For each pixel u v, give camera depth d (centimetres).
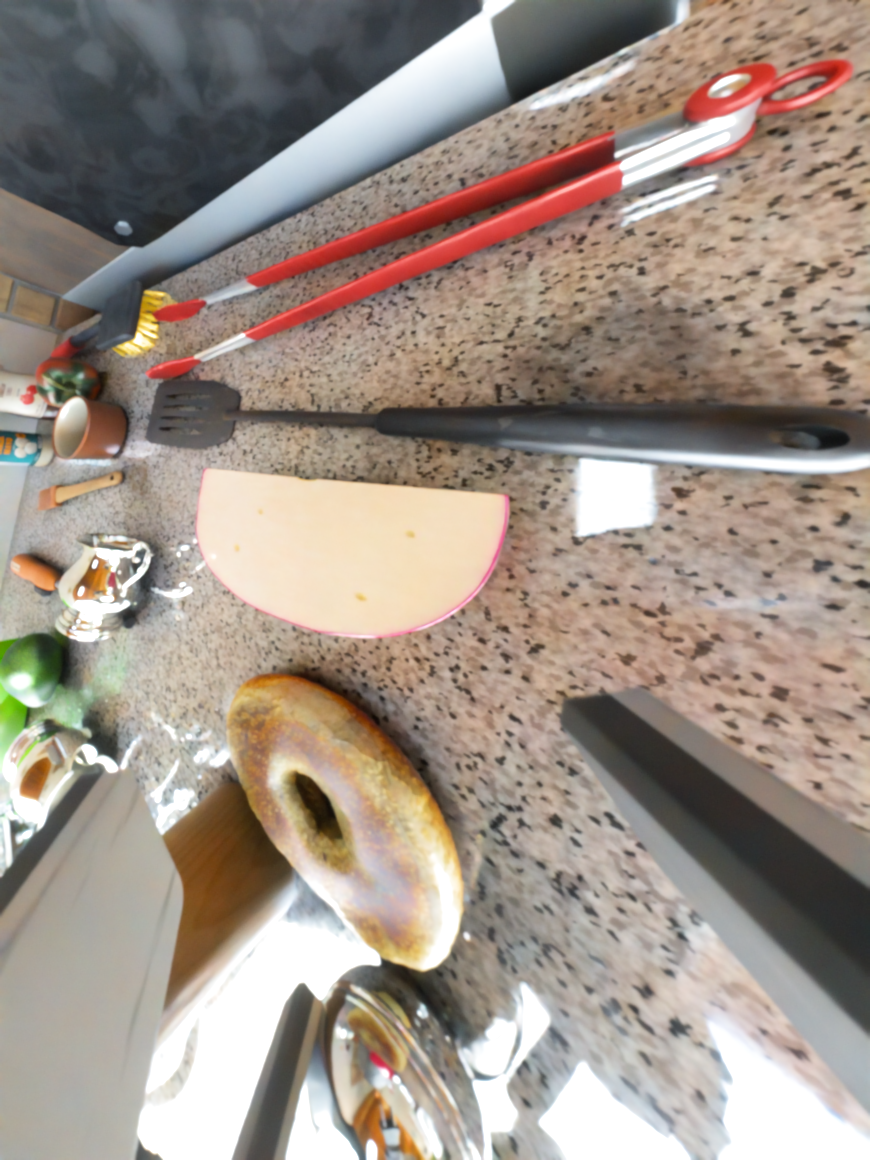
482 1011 12.5
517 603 13.9
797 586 10.0
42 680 34.6
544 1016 11.6
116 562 28.1
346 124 22.5
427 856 12.5
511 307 16.0
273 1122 10.5
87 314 63.3
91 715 32.6
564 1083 11.0
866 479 9.6
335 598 13.4
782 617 10.0
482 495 11.0
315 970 16.3
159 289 39.5
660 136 13.0
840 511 9.7
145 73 19.7
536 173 14.7
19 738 31.0
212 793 20.2
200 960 13.9
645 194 13.7
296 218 26.7
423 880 12.4
